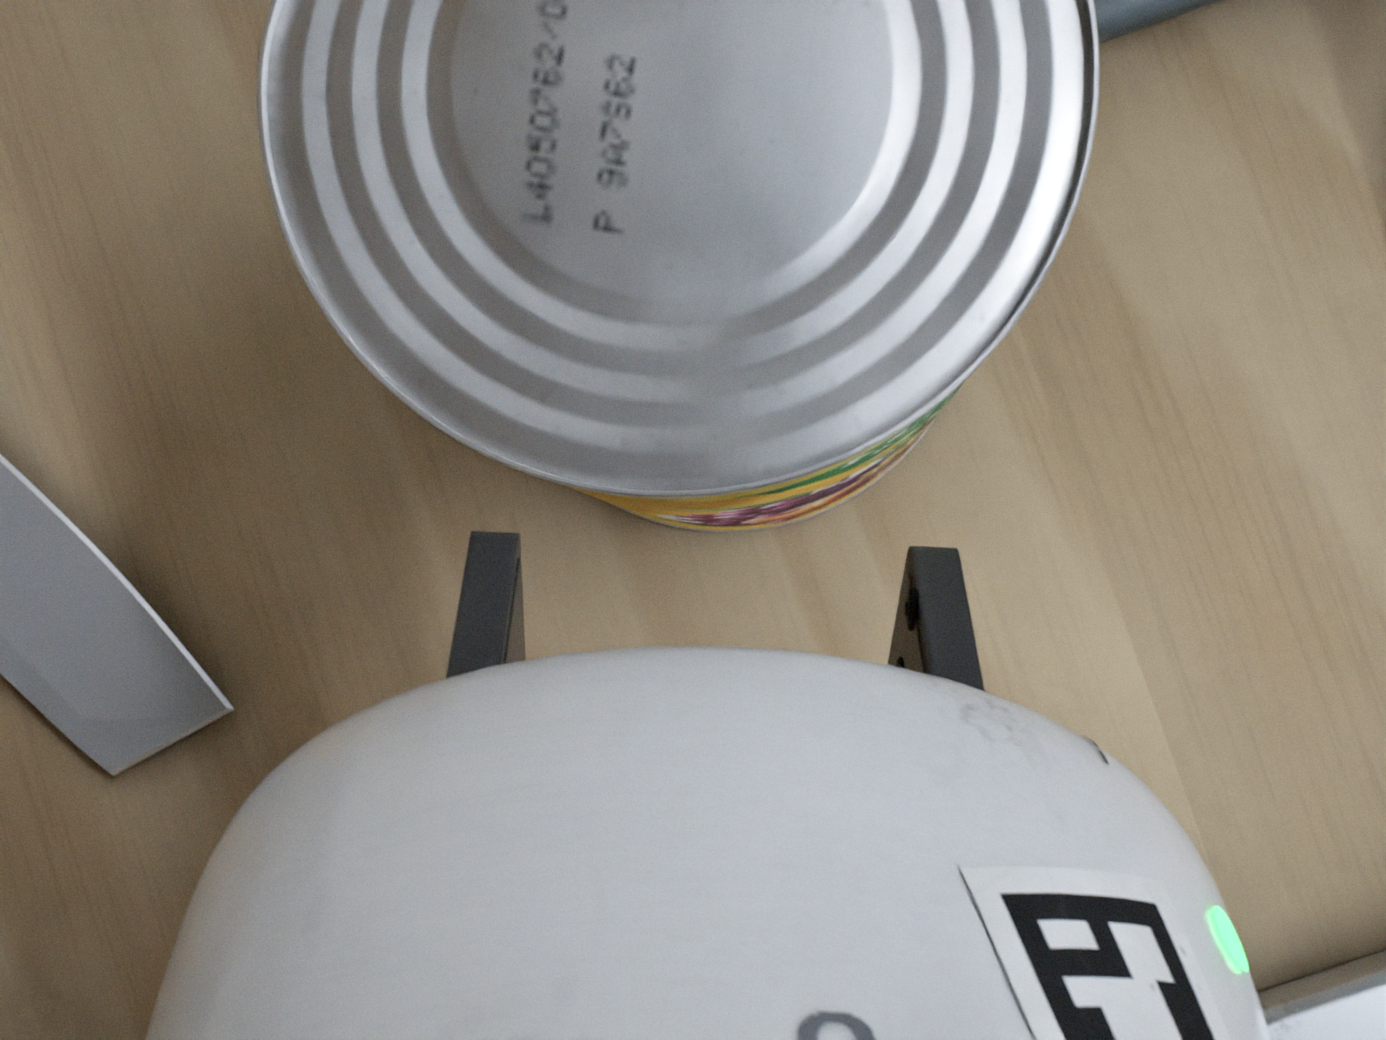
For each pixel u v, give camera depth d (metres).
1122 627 0.235
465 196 0.142
